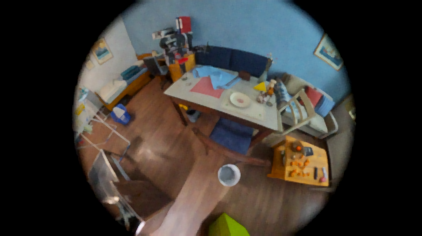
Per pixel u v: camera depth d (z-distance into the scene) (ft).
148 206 1.489
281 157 3.231
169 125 4.675
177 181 3.111
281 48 3.300
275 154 3.386
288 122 4.223
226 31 3.766
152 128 4.521
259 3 1.932
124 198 1.140
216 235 1.378
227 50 4.476
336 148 2.584
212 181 3.193
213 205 2.613
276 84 4.283
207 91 2.665
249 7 2.274
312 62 2.825
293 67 3.721
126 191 1.416
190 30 4.099
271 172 3.300
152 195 2.109
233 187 3.041
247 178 3.235
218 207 2.564
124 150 3.597
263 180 3.128
